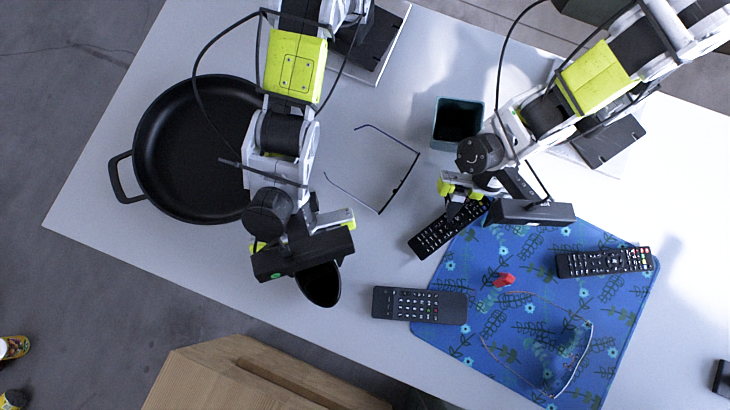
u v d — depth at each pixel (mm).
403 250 830
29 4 1839
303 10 534
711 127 871
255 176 575
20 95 1764
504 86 890
